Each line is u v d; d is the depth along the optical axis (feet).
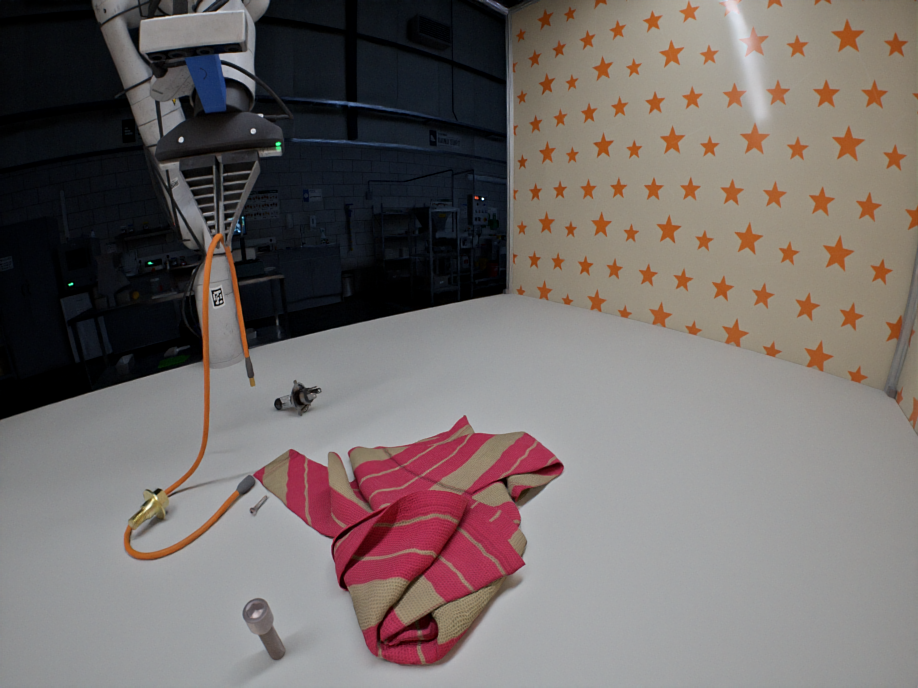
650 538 0.893
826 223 1.722
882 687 0.329
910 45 0.902
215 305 2.082
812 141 1.654
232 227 0.980
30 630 0.430
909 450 0.964
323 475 1.191
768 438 1.269
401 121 20.620
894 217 1.316
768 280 2.170
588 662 0.601
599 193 3.234
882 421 1.226
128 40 1.064
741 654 0.531
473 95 23.748
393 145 20.686
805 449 1.150
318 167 17.993
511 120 3.839
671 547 0.851
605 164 3.099
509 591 0.786
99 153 10.267
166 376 2.059
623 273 3.232
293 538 0.922
